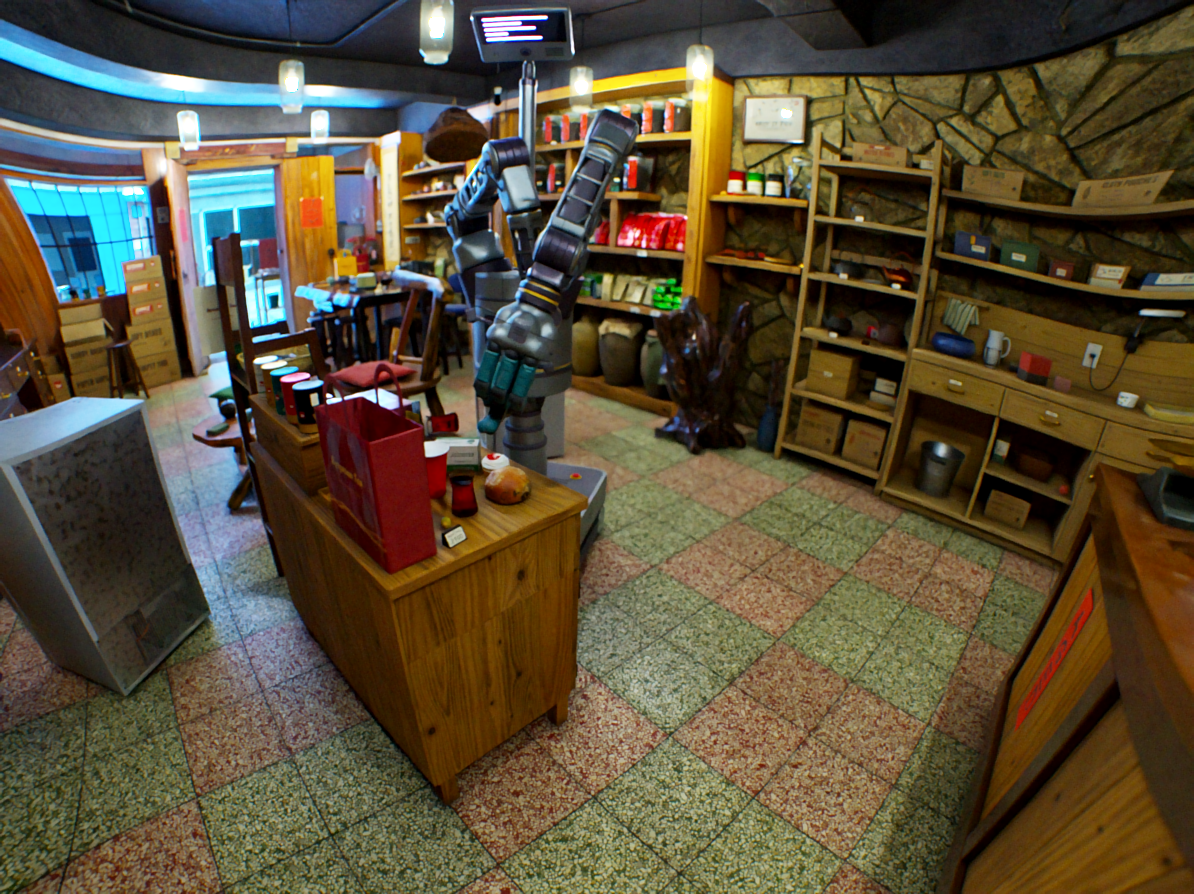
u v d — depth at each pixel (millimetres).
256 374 1326
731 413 3354
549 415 3032
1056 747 697
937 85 2137
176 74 2649
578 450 3282
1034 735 882
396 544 912
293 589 1607
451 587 1004
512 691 1261
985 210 2227
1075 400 1878
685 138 3036
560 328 1771
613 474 2996
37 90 3244
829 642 1806
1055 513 2371
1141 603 582
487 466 1250
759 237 3244
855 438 2920
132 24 2457
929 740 1378
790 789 1282
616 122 1106
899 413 2571
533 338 968
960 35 1961
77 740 1200
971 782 1126
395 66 3672
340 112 4960
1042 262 2104
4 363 2375
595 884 1061
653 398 3905
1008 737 1069
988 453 2282
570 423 3698
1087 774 600
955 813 1136
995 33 1881
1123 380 1969
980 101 2040
